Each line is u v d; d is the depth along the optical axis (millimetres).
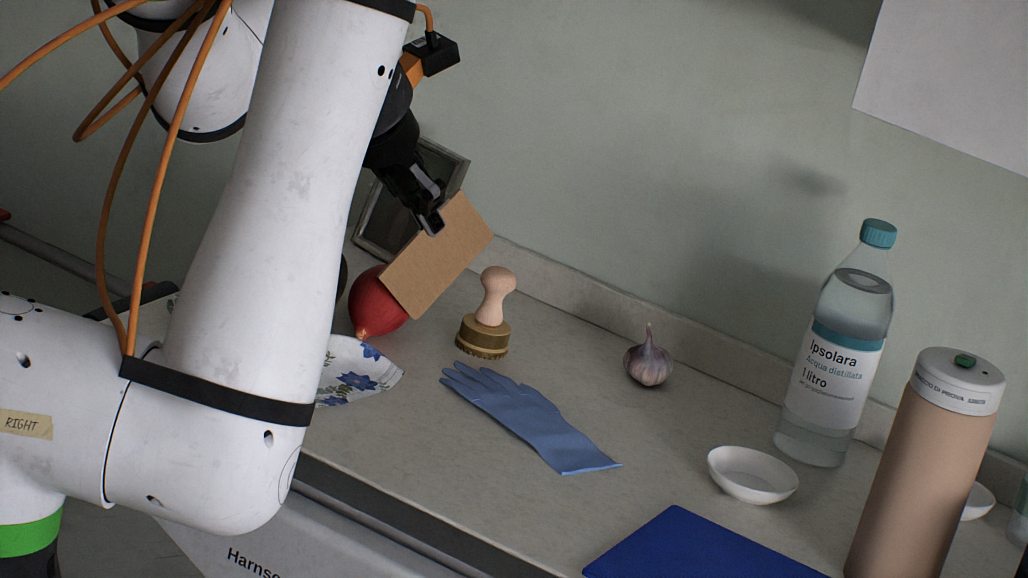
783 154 2508
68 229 3007
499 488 2201
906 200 2451
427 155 2649
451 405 2349
